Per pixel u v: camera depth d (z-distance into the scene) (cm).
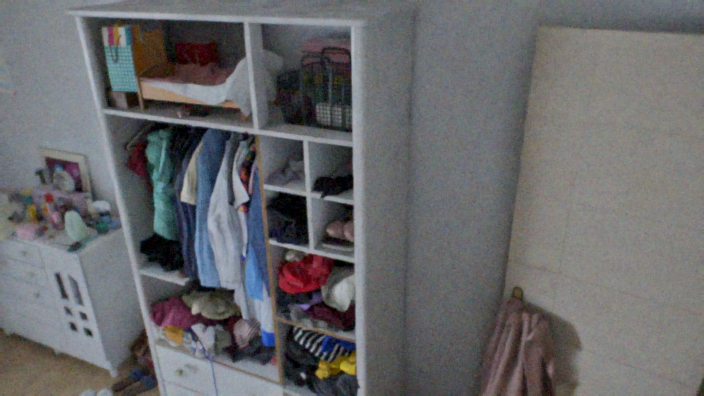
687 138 159.4
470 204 221.2
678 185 165.4
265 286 221.9
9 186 359.4
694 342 180.2
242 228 220.5
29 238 298.3
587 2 174.7
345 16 163.0
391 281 227.9
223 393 263.8
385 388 247.3
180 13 181.9
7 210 331.2
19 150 338.4
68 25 277.1
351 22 156.7
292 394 241.6
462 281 237.9
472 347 250.1
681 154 161.8
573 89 172.4
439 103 209.5
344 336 213.4
